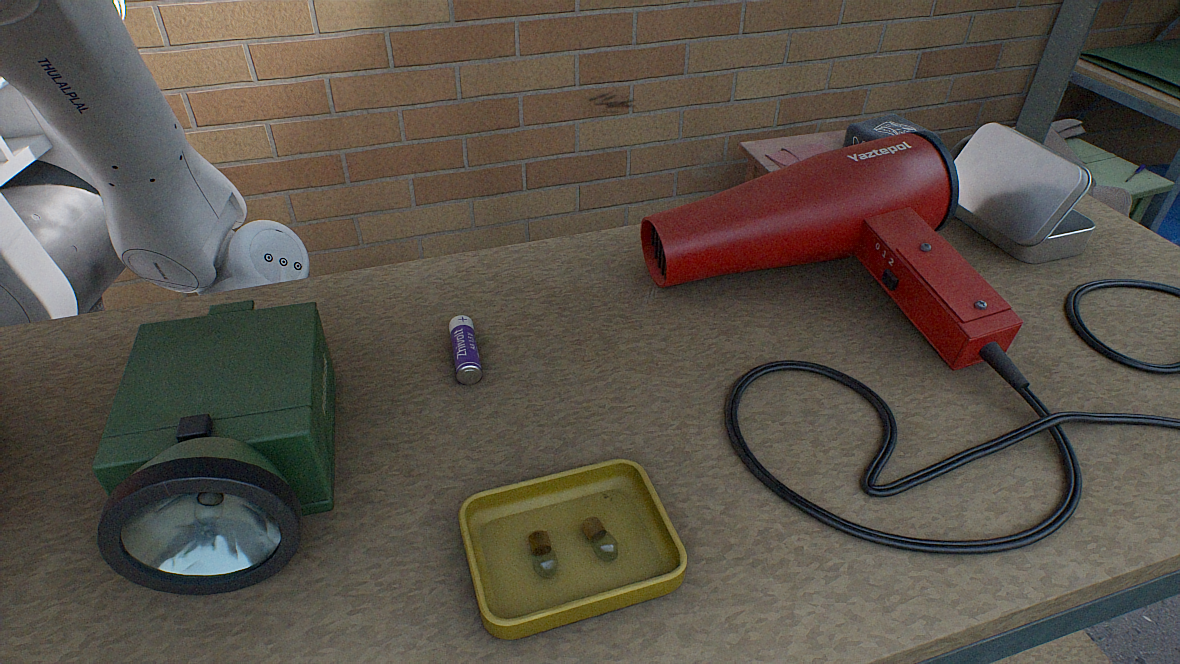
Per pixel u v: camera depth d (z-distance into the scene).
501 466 0.379
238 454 0.298
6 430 0.395
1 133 0.727
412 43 1.492
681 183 1.900
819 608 0.319
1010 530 0.352
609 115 1.723
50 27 0.463
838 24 1.769
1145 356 0.453
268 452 0.323
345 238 1.699
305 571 0.330
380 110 1.551
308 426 0.325
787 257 0.494
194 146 1.479
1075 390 0.428
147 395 0.339
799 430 0.401
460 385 0.426
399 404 0.413
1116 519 0.358
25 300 0.664
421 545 0.342
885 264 0.475
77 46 0.481
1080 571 0.335
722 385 0.428
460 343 0.433
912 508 0.361
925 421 0.408
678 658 0.301
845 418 0.409
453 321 0.451
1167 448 0.394
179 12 1.335
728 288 0.504
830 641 0.308
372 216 1.687
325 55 1.454
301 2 1.387
